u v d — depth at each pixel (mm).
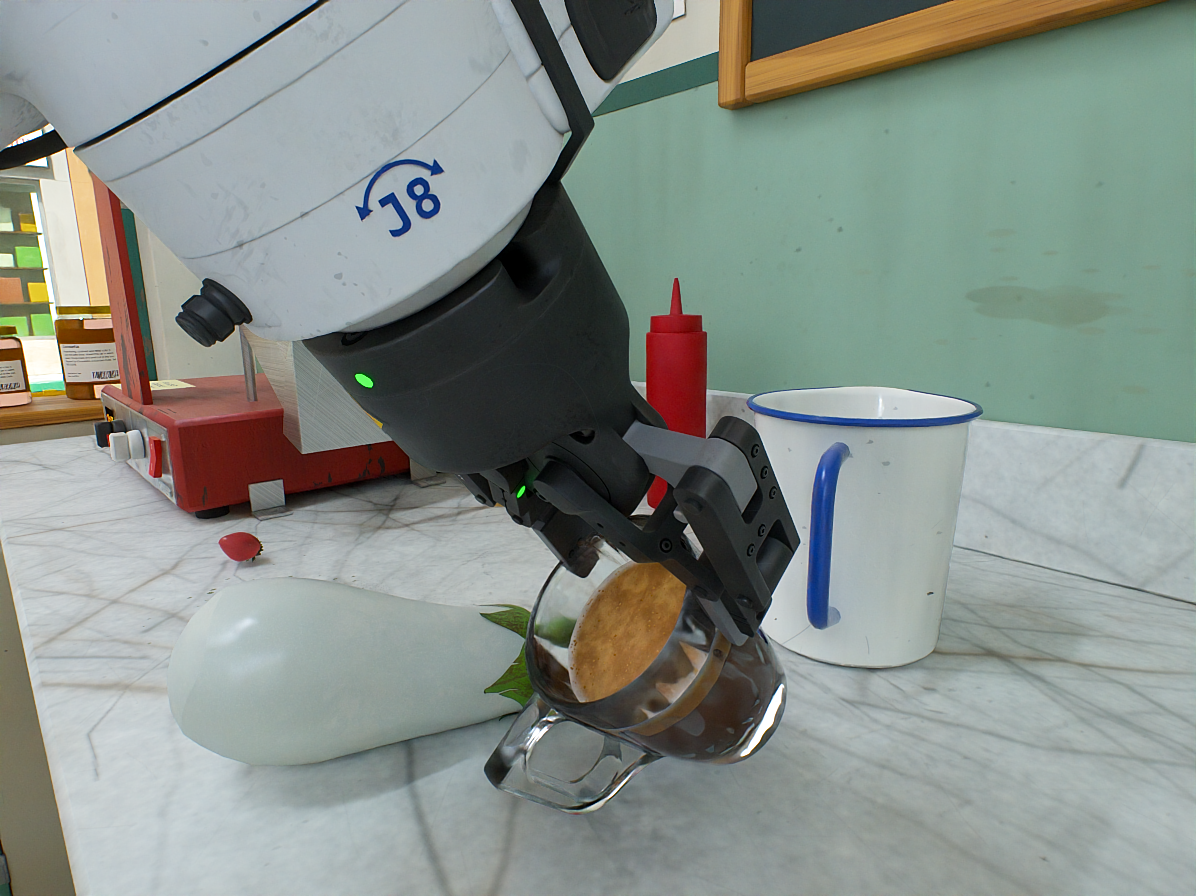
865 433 336
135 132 113
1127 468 455
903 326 565
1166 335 443
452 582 491
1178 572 444
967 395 537
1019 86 482
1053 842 252
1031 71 475
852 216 583
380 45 114
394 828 263
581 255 168
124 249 675
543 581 491
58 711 341
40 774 1111
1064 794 276
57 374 10419
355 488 740
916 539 350
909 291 557
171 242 135
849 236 587
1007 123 490
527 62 138
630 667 263
